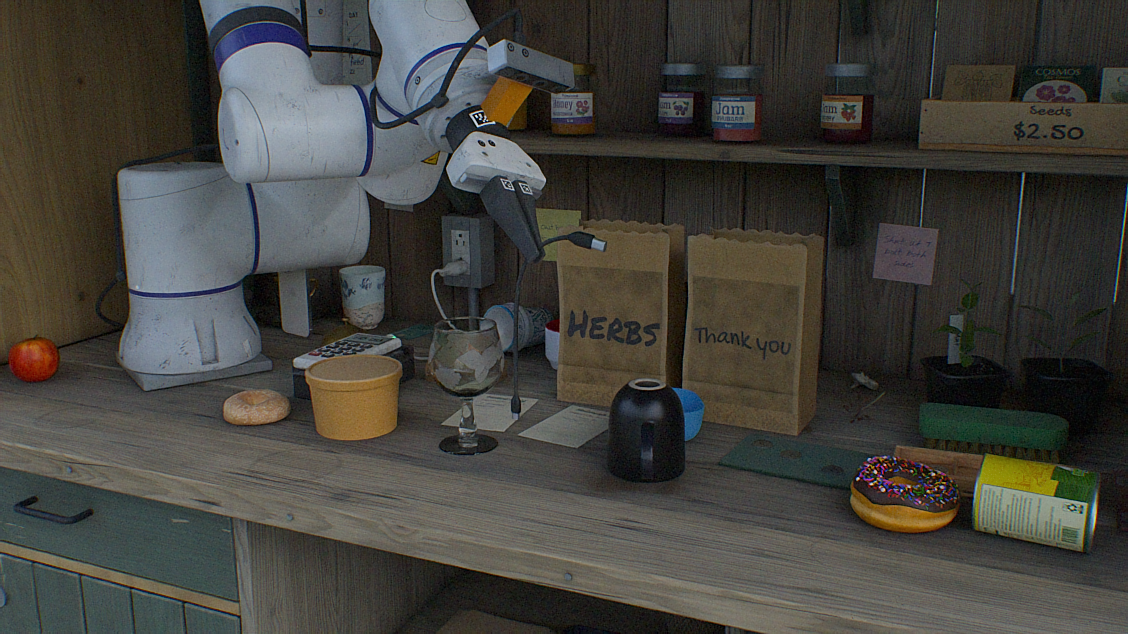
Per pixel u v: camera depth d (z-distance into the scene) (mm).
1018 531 990
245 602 1273
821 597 907
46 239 1650
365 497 1115
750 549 995
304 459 1220
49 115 1634
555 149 1464
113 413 1379
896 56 1437
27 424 1339
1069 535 964
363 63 1787
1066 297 1413
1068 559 974
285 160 1082
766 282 1274
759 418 1310
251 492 1130
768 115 1525
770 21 1496
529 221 978
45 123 1629
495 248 1759
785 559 975
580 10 1608
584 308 1387
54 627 1436
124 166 1501
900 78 1440
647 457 1107
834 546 1000
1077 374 1302
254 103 1063
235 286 1544
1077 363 1340
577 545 1004
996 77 1342
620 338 1377
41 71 1614
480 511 1080
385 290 1869
